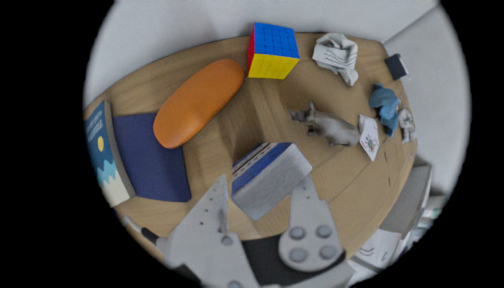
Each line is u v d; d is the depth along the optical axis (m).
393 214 0.329
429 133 0.411
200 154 0.151
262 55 0.149
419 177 0.396
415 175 0.442
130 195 0.068
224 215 0.052
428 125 0.417
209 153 0.155
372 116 0.286
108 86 0.097
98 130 0.058
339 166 0.213
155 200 0.100
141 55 0.124
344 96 0.263
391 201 0.252
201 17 0.142
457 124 0.193
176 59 0.168
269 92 0.205
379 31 0.396
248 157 0.135
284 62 0.169
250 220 0.144
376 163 0.253
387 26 0.358
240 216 0.141
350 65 0.235
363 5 0.218
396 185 0.276
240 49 0.212
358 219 0.195
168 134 0.112
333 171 0.206
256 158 0.107
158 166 0.118
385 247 0.224
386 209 0.236
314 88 0.238
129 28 0.068
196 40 0.180
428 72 0.362
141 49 0.115
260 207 0.063
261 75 0.198
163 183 0.114
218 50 0.198
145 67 0.143
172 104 0.120
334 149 0.218
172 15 0.108
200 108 0.132
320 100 0.236
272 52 0.152
